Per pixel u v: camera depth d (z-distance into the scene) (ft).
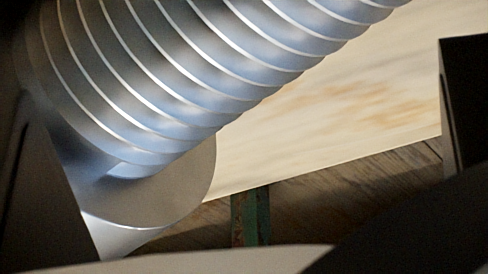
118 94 0.299
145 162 0.319
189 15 0.280
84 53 0.298
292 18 0.270
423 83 0.444
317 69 0.430
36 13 0.319
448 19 0.402
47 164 0.232
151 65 0.289
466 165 0.187
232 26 0.277
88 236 0.259
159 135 0.305
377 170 6.062
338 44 0.295
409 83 0.443
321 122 0.470
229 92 0.293
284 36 0.277
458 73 0.204
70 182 0.307
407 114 0.467
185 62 0.286
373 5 0.269
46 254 0.224
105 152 0.311
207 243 6.919
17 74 0.311
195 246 6.956
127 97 0.300
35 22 0.316
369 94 0.450
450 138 0.200
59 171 0.242
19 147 0.217
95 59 0.298
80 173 0.311
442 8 0.395
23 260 0.210
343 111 0.462
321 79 0.437
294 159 0.503
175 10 0.279
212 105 0.299
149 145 0.311
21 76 0.310
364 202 6.449
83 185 0.310
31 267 0.214
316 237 6.907
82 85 0.302
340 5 0.270
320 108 0.459
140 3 0.284
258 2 0.274
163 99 0.297
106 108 0.304
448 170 0.219
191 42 0.279
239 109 0.307
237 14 0.271
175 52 0.285
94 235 0.315
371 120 0.470
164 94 0.298
